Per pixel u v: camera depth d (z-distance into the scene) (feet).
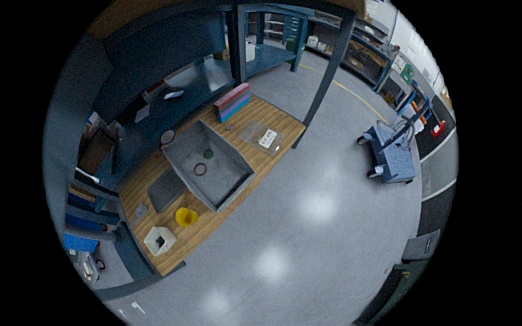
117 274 0.970
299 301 1.248
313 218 2.127
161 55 1.245
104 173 1.589
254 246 1.926
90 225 0.966
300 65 5.177
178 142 1.477
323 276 1.498
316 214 2.160
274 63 3.429
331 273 1.500
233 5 0.975
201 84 2.712
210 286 1.483
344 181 2.449
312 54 6.577
